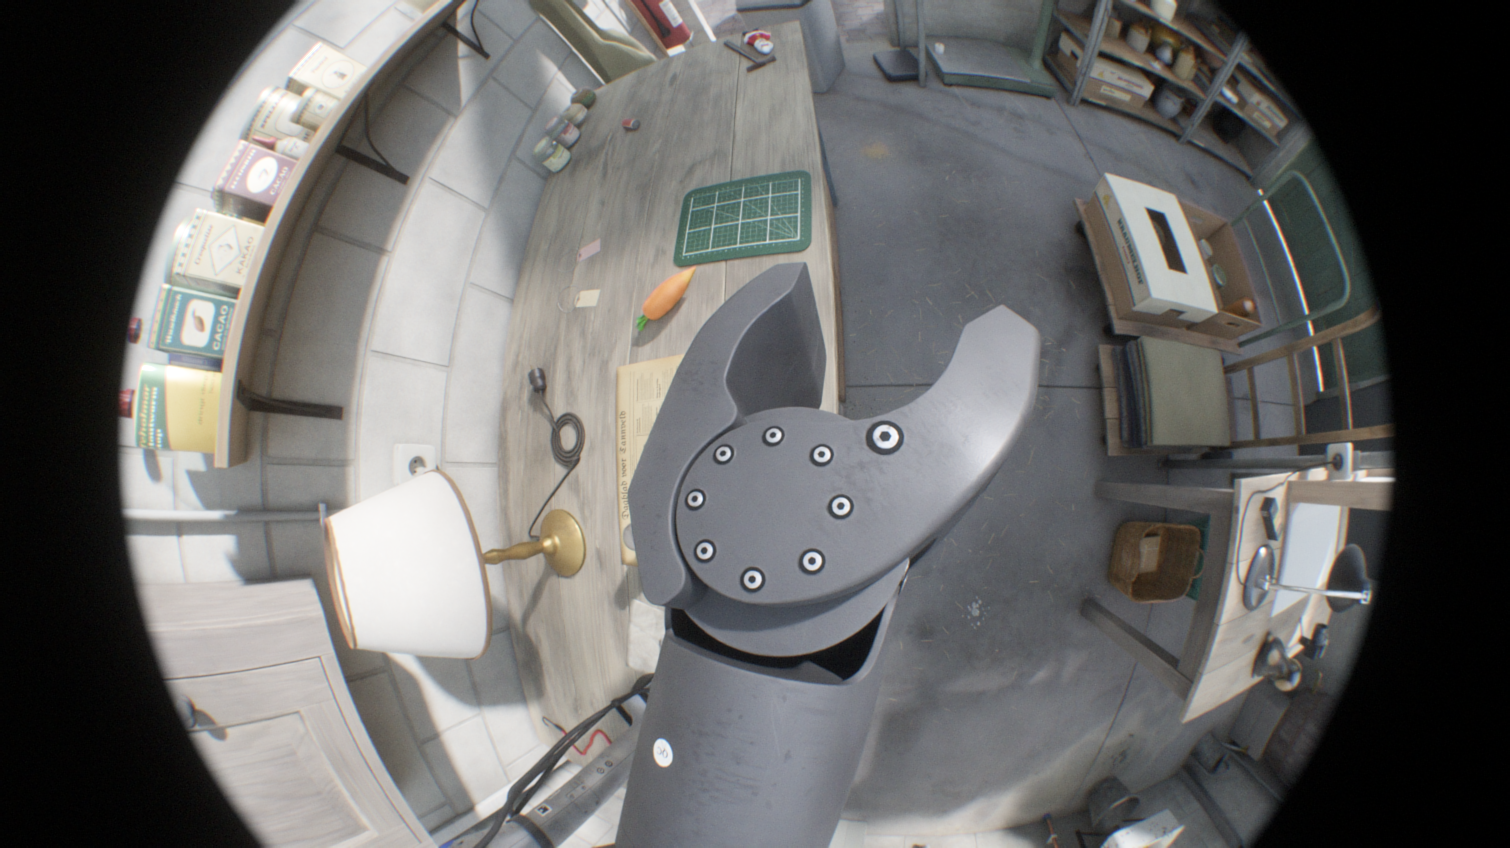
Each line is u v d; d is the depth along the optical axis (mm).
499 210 631
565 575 622
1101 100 765
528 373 634
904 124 1261
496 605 668
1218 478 723
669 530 80
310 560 266
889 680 1201
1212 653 260
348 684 266
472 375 641
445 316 555
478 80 412
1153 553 841
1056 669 973
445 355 569
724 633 78
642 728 77
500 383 719
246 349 112
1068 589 1001
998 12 719
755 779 57
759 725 63
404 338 469
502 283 689
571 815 193
